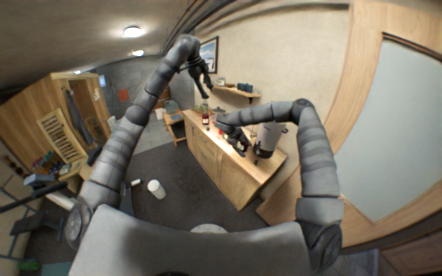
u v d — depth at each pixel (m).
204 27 1.048
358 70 0.123
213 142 0.972
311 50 0.359
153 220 0.894
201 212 1.094
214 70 1.246
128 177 1.334
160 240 0.067
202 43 1.212
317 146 0.161
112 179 0.152
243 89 0.863
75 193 0.647
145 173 1.478
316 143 0.165
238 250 0.066
